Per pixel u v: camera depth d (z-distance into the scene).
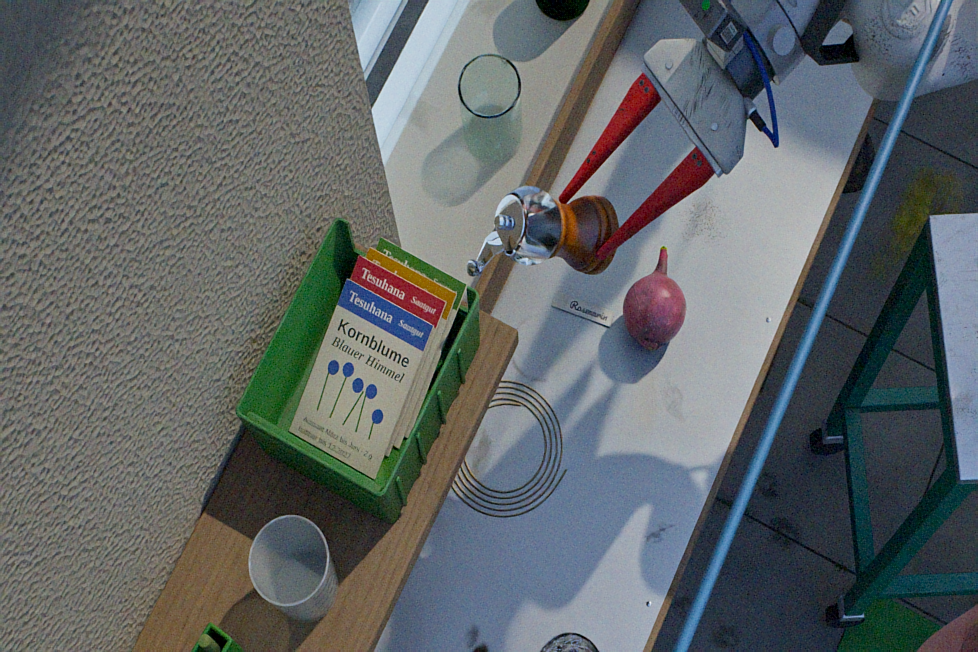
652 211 0.969
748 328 1.331
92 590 0.788
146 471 0.795
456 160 1.271
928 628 2.084
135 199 0.662
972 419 1.445
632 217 0.974
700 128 0.949
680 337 1.329
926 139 2.315
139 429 0.764
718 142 0.943
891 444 2.170
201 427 0.846
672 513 1.281
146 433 0.775
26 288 0.602
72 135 0.590
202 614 0.878
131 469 0.775
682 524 1.278
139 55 0.615
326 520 0.894
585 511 1.283
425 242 1.248
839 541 2.128
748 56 0.925
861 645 2.079
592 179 1.377
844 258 0.316
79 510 0.733
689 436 1.302
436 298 0.886
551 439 1.300
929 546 2.124
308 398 0.901
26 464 0.661
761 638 2.089
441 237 1.250
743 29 0.885
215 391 0.845
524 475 1.293
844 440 1.970
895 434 2.174
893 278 2.247
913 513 1.613
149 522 0.827
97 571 0.784
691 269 1.348
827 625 2.069
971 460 1.433
